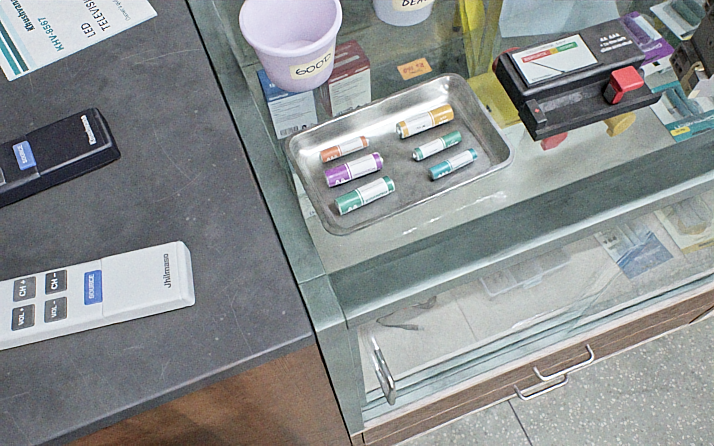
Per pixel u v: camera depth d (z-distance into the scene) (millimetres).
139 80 556
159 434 526
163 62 565
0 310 432
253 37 522
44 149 495
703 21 496
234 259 466
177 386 422
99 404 419
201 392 475
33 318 426
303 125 831
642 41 873
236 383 489
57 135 500
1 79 563
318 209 457
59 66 568
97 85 555
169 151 517
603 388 1303
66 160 488
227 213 485
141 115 537
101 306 428
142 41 579
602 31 519
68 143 496
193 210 488
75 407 419
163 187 500
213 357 430
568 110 508
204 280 459
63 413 418
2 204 491
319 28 548
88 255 474
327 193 487
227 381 476
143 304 426
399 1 539
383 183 470
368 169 482
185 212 488
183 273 436
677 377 1307
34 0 606
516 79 501
